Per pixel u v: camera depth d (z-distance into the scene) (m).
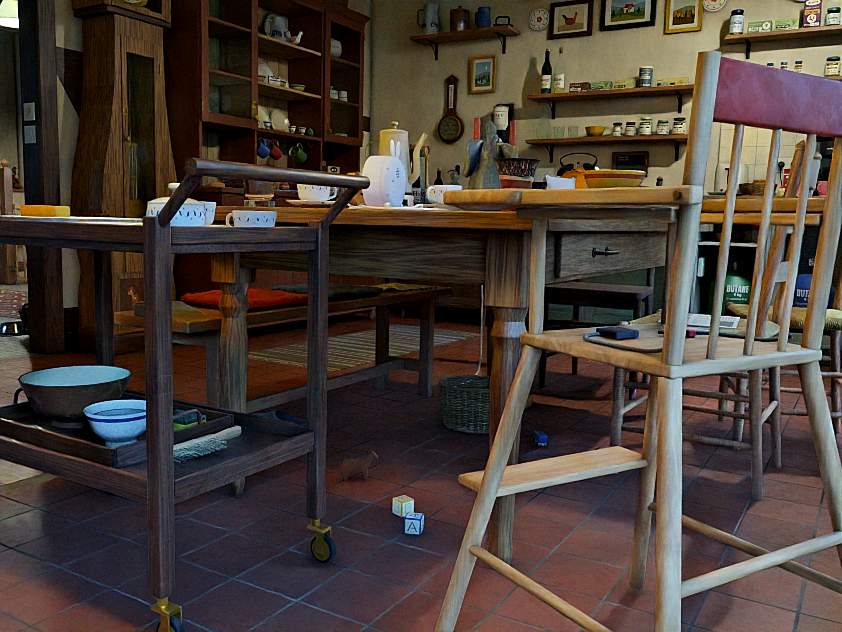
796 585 1.580
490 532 1.619
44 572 1.551
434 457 2.371
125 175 3.893
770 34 4.471
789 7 4.557
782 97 0.963
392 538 1.761
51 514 1.848
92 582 1.515
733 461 2.410
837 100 1.024
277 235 1.438
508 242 1.514
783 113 0.968
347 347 4.316
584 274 1.857
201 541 1.718
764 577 1.613
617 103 5.127
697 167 0.899
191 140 4.264
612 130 5.030
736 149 0.941
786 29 4.449
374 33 6.054
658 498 0.936
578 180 1.902
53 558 1.615
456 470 2.253
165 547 1.258
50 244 1.353
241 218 1.488
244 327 1.961
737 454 2.485
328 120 5.159
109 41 3.799
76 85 3.909
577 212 1.056
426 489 2.087
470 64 5.653
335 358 3.968
